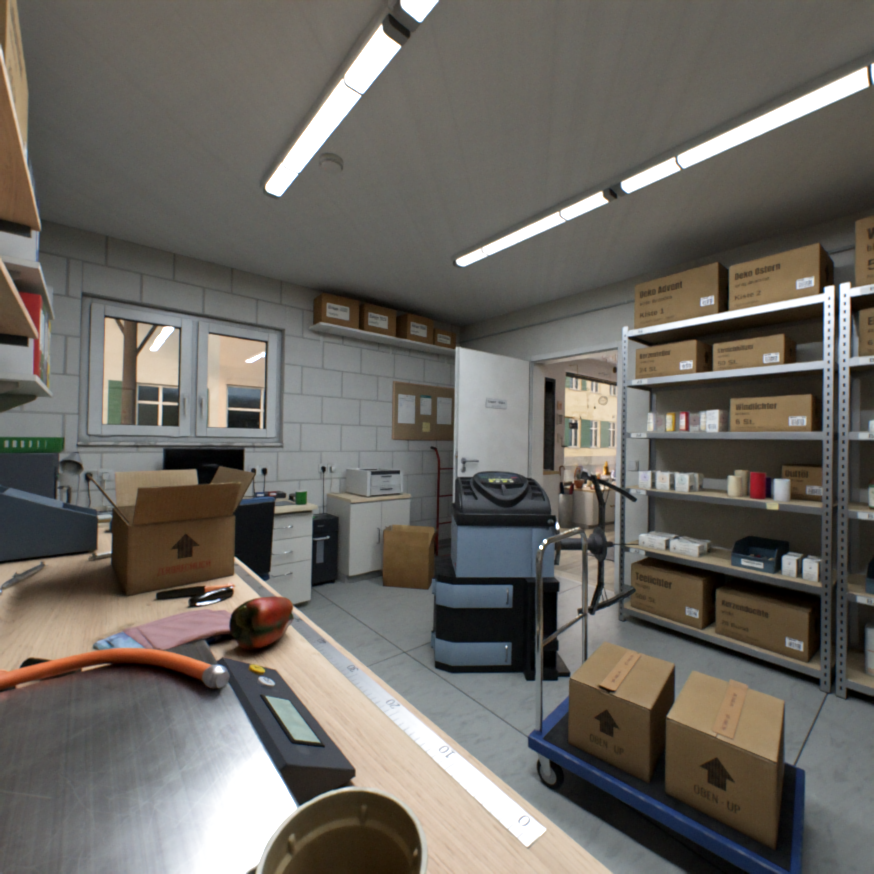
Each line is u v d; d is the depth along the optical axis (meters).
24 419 2.530
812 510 2.112
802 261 2.187
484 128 1.758
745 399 2.391
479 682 2.096
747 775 1.119
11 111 0.820
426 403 4.490
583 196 2.191
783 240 2.589
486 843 0.334
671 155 1.861
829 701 1.991
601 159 1.937
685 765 1.216
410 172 2.056
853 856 1.239
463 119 1.711
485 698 1.967
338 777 0.378
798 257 2.200
